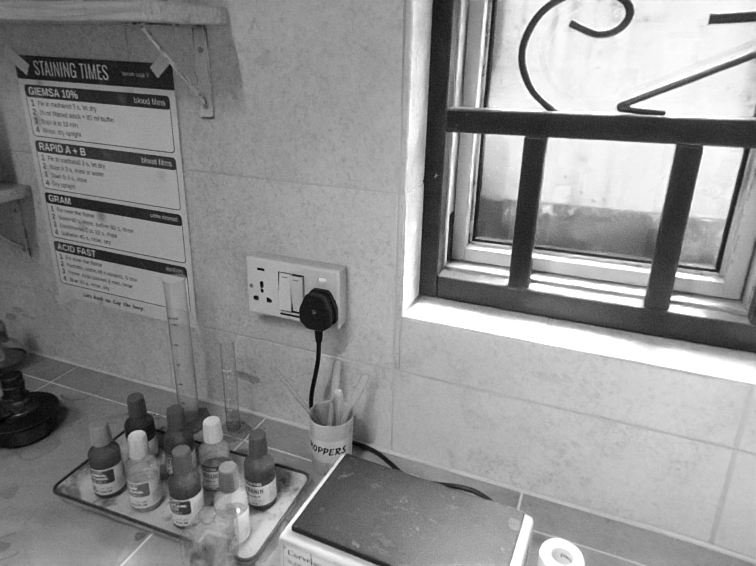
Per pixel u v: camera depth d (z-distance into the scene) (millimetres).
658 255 701
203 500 729
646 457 707
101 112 870
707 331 703
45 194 977
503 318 779
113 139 878
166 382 1016
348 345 832
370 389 842
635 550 700
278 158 776
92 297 1016
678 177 665
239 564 667
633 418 698
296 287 794
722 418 657
